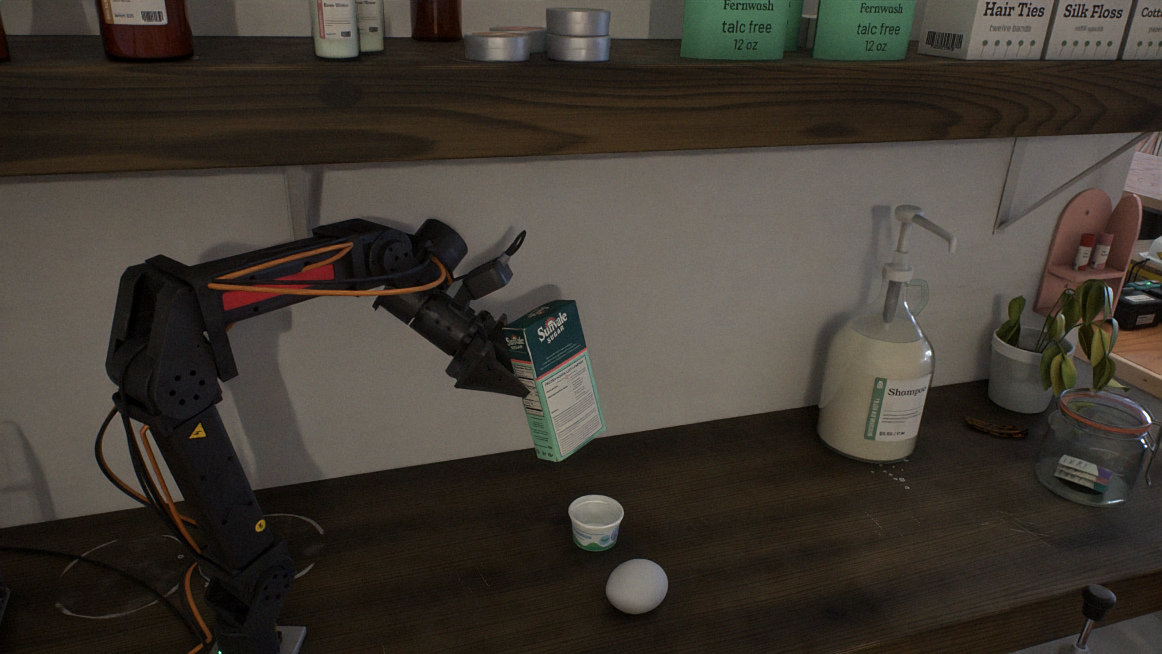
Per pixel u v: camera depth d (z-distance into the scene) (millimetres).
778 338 1421
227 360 734
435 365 1230
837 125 931
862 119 938
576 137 837
